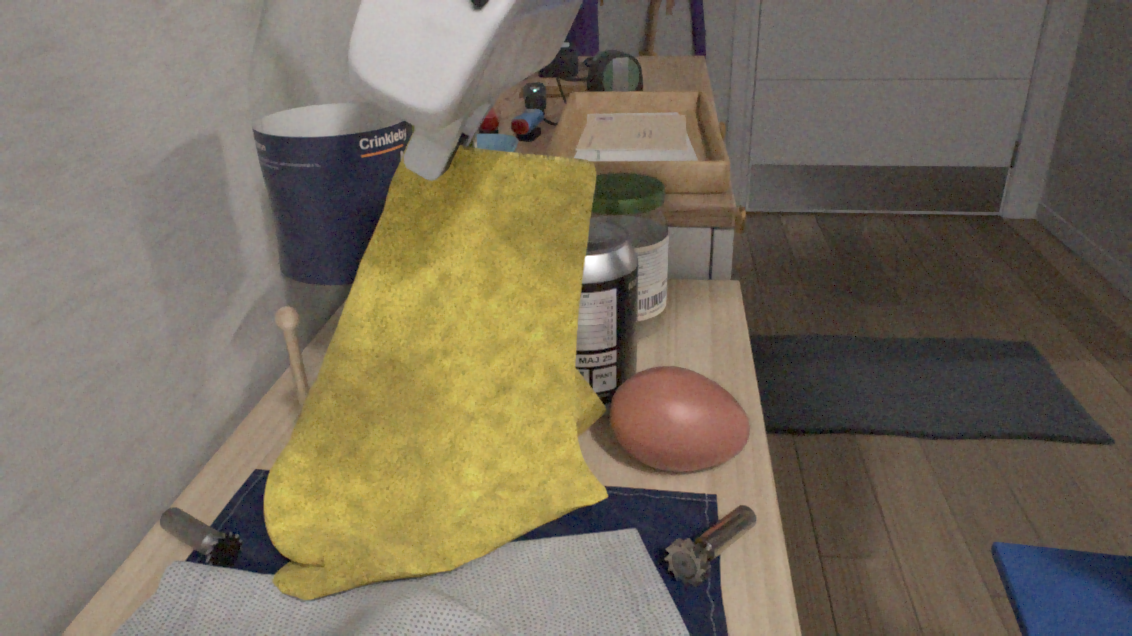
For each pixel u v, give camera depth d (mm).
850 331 2350
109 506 430
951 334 2319
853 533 1591
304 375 440
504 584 392
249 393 573
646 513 440
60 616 397
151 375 462
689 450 443
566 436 463
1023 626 580
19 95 362
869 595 1447
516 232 398
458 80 260
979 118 3028
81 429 407
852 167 3161
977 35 2908
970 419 1916
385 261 385
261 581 387
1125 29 2581
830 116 3089
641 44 3056
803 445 1856
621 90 1093
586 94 1031
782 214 3267
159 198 464
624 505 446
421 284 395
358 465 401
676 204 722
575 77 1297
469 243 399
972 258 2814
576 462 462
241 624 369
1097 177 2721
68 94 392
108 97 420
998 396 2010
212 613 376
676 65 1375
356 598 372
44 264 380
